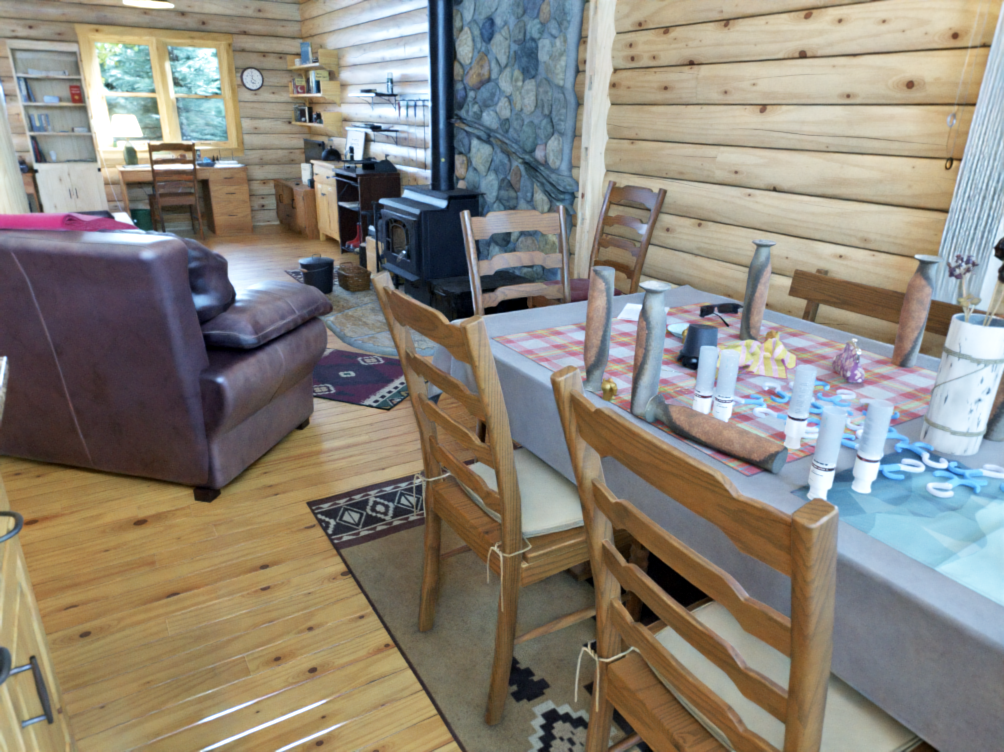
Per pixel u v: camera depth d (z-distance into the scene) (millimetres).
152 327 2307
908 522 1176
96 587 2156
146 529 2452
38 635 1320
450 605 2090
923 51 2498
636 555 1746
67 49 6980
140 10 7441
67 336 2414
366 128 6441
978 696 936
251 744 1636
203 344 2436
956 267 1410
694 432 1416
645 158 3740
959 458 1402
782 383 1773
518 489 1459
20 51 7012
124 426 2552
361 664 1874
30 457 2766
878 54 2631
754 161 3155
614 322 2262
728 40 3161
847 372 1781
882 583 1019
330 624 2019
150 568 2247
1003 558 1085
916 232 2601
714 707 975
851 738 1061
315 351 3008
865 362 1934
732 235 3339
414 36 5834
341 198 6956
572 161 4299
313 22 7871
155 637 1958
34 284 2338
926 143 2520
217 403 2447
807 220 2978
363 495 2675
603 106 3915
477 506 1724
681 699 1154
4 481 2747
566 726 1688
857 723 1086
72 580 2186
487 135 4918
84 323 2368
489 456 1453
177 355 2347
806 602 711
